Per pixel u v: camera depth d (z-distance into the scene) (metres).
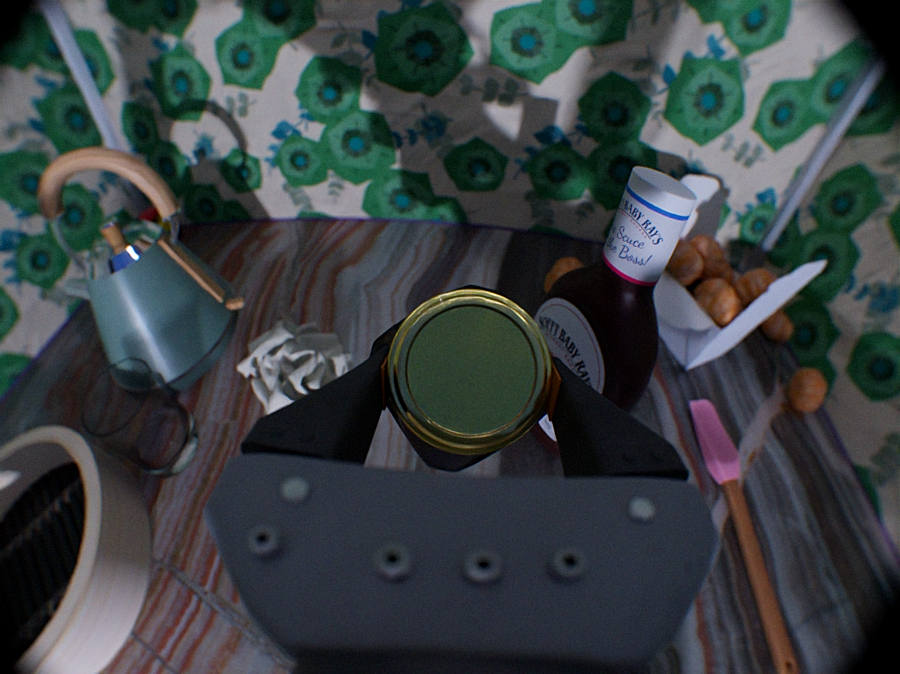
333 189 0.519
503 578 0.051
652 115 0.356
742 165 0.366
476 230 0.539
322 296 0.437
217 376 0.354
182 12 0.290
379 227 0.542
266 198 0.536
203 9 0.290
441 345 0.140
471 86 0.377
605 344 0.207
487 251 0.502
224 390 0.342
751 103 0.299
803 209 0.353
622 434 0.096
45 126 0.306
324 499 0.066
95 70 0.333
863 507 0.227
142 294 0.274
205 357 0.341
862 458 0.247
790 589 0.192
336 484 0.070
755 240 0.449
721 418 0.321
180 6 0.283
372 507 0.065
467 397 0.137
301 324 0.406
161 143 0.445
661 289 0.337
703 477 0.278
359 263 0.481
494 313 0.143
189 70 0.354
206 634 0.187
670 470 0.080
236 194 0.530
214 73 0.362
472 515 0.064
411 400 0.136
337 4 0.300
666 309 0.325
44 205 0.202
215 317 0.354
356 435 0.106
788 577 0.199
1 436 0.269
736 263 0.493
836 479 0.253
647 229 0.161
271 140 0.453
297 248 0.509
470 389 0.138
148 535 0.228
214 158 0.474
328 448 0.090
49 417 0.296
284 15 0.307
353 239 0.521
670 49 0.284
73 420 0.298
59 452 0.232
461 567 0.053
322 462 0.075
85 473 0.200
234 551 0.054
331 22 0.318
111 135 0.411
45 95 0.292
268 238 0.532
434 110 0.409
